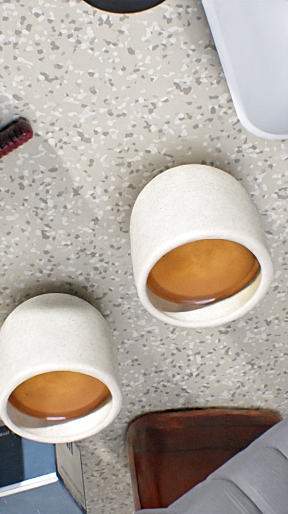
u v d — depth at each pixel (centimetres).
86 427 55.8
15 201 52.5
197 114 50.2
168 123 50.4
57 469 59.9
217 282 51.4
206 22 47.0
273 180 53.4
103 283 56.8
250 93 48.2
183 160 51.9
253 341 61.1
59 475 59.9
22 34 46.3
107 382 53.0
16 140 48.8
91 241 54.7
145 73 48.4
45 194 52.4
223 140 51.4
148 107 49.7
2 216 53.0
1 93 48.2
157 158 51.7
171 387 62.9
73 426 56.2
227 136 51.3
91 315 55.0
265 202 54.3
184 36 47.3
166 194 49.4
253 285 50.8
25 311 54.8
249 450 13.7
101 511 70.6
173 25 46.9
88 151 51.0
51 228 53.9
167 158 51.8
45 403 55.8
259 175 53.1
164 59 48.0
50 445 60.8
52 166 51.3
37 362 52.1
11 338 54.0
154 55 47.8
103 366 52.9
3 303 56.9
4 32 46.2
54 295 55.5
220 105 50.0
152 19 46.6
